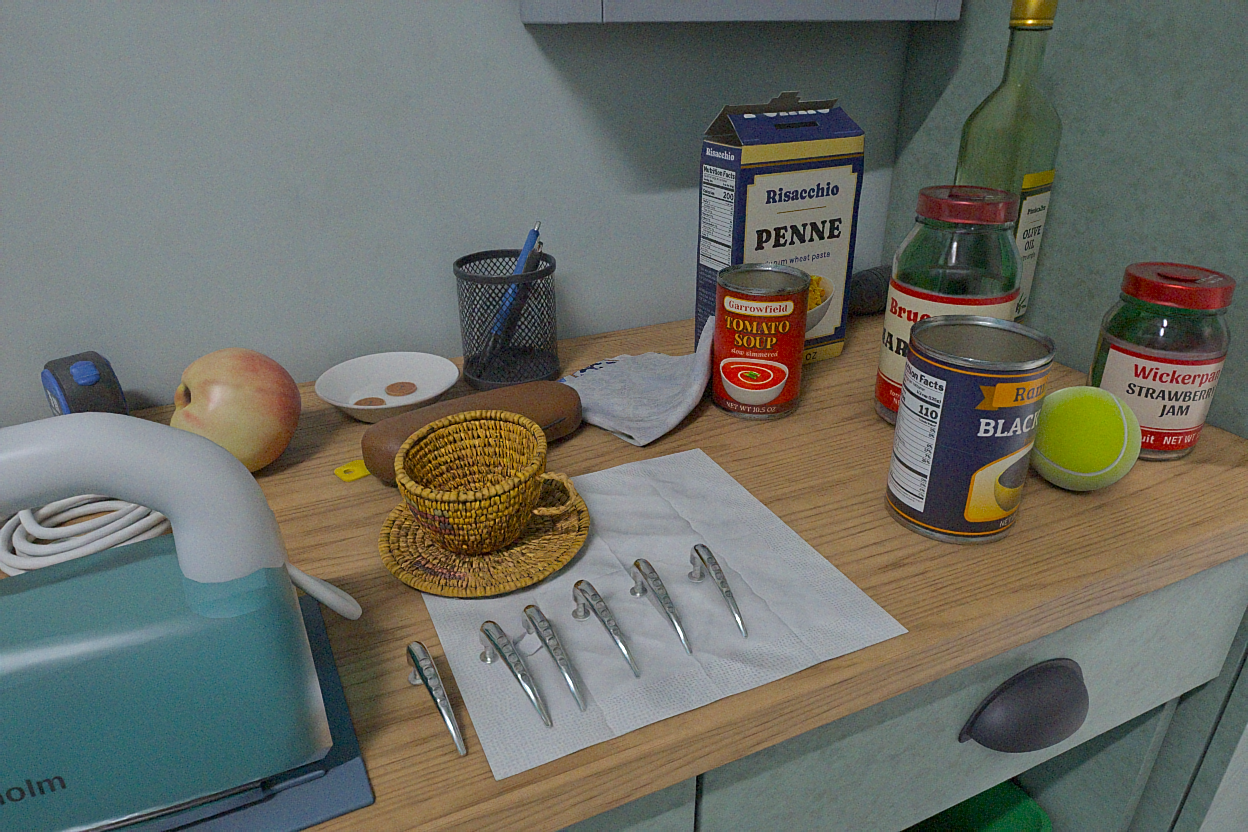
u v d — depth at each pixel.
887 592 0.437
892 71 0.822
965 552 0.469
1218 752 0.660
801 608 0.424
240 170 0.618
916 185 0.841
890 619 0.416
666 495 0.523
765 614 0.419
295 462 0.570
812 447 0.584
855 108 0.821
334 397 0.628
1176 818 0.710
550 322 0.710
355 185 0.656
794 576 0.449
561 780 0.332
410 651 0.367
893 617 0.419
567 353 0.750
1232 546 0.500
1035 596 0.433
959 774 0.510
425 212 0.687
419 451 0.475
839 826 0.475
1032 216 0.642
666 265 0.802
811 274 0.683
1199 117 0.583
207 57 0.581
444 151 0.674
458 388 0.682
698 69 0.737
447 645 0.402
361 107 0.635
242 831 0.307
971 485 0.458
